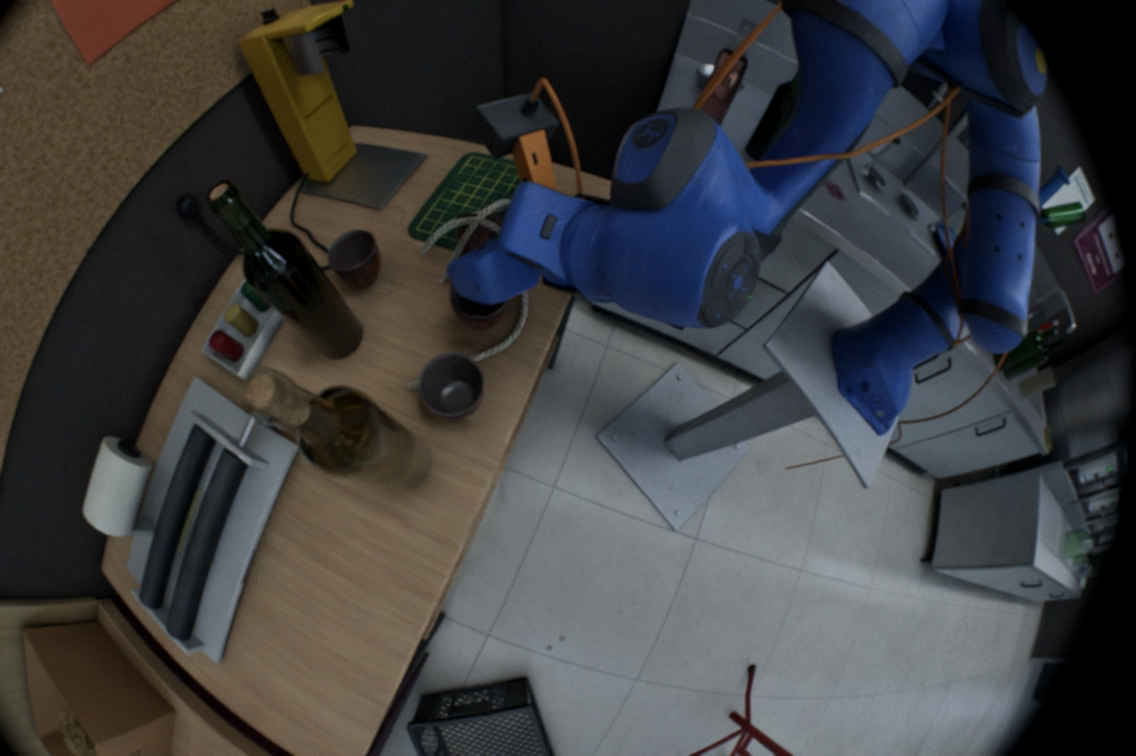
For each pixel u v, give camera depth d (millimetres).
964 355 560
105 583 372
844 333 504
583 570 1208
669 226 218
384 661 367
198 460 389
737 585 1163
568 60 1081
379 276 541
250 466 425
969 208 183
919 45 80
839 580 1124
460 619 1147
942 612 934
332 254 484
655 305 241
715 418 969
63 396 287
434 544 420
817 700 917
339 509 431
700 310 217
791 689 965
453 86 980
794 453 1331
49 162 154
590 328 1510
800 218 640
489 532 1254
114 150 245
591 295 309
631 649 1100
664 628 1123
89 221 256
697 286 206
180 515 365
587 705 1025
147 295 412
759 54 718
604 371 1450
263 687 336
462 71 973
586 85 1161
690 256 204
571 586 1189
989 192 135
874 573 1110
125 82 200
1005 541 538
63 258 234
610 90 1142
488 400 479
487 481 446
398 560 412
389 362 496
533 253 297
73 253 248
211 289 548
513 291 365
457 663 1089
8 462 183
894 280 590
